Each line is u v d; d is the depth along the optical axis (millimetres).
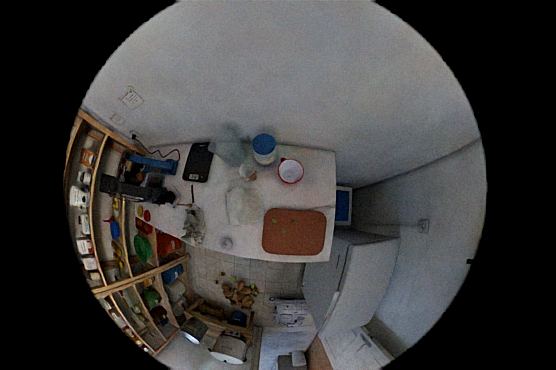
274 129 461
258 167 547
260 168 546
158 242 858
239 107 342
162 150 571
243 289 1102
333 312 406
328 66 165
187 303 898
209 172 541
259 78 229
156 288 563
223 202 516
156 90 178
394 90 142
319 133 446
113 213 361
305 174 543
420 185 425
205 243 477
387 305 334
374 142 403
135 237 585
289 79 227
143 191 332
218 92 268
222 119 402
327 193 528
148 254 586
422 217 376
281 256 474
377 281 432
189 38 67
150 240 684
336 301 437
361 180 958
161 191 418
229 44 119
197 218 492
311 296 785
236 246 480
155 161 439
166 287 736
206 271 1185
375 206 925
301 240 470
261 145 425
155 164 439
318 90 247
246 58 165
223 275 1162
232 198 445
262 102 319
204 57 138
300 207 516
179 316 662
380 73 122
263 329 978
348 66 147
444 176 211
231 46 126
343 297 425
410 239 438
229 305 1081
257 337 743
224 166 547
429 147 237
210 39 92
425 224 334
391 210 706
